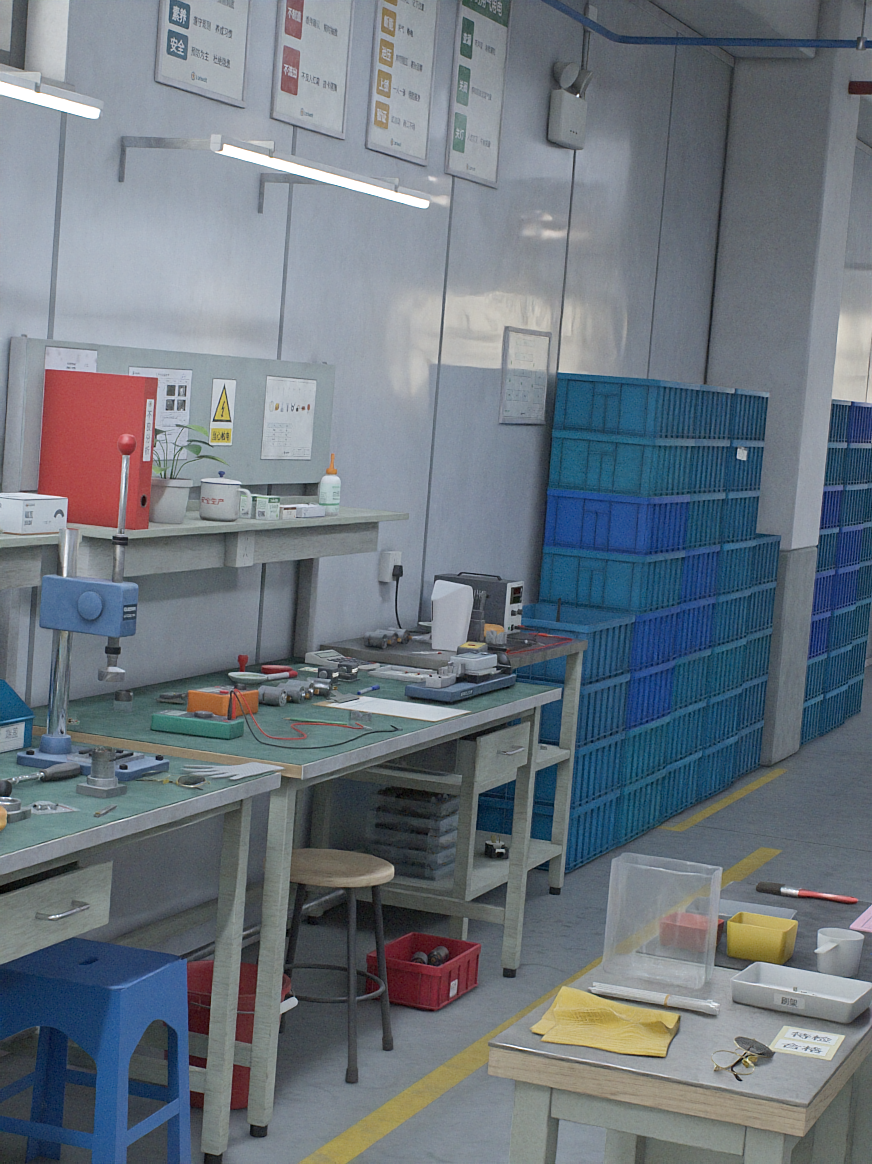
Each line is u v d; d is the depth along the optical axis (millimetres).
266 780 4283
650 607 7813
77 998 3966
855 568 11142
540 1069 2568
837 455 10556
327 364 6024
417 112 6536
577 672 6900
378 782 6256
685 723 8491
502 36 7101
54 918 3576
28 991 3998
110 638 4191
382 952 5175
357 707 5249
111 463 4667
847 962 3011
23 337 4655
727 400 8536
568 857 7287
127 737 4601
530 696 5707
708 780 8882
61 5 4764
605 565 7732
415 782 6214
